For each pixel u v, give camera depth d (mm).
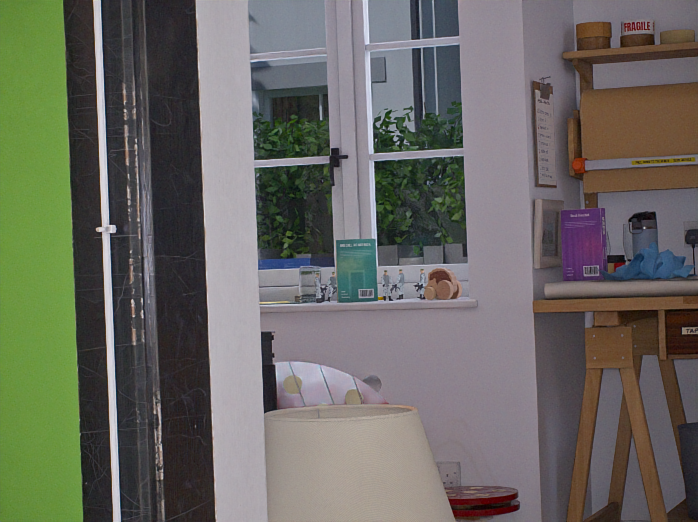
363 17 5817
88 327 1399
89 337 1399
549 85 5463
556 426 5508
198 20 1482
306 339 5566
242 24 1565
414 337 5438
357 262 5548
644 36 5663
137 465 1379
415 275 5766
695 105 5509
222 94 1521
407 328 5445
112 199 1383
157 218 1399
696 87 5534
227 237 1520
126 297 1380
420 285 5565
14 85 1433
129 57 1380
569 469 5642
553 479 5451
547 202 5370
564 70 5765
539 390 5333
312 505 2290
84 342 1401
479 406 5367
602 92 5647
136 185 1381
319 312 5549
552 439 5456
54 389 1424
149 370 1388
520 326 5317
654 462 5159
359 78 5824
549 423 5430
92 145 1391
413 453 2348
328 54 5862
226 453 1503
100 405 1393
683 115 5522
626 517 5869
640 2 5826
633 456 5857
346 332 5518
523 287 5312
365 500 2289
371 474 2301
